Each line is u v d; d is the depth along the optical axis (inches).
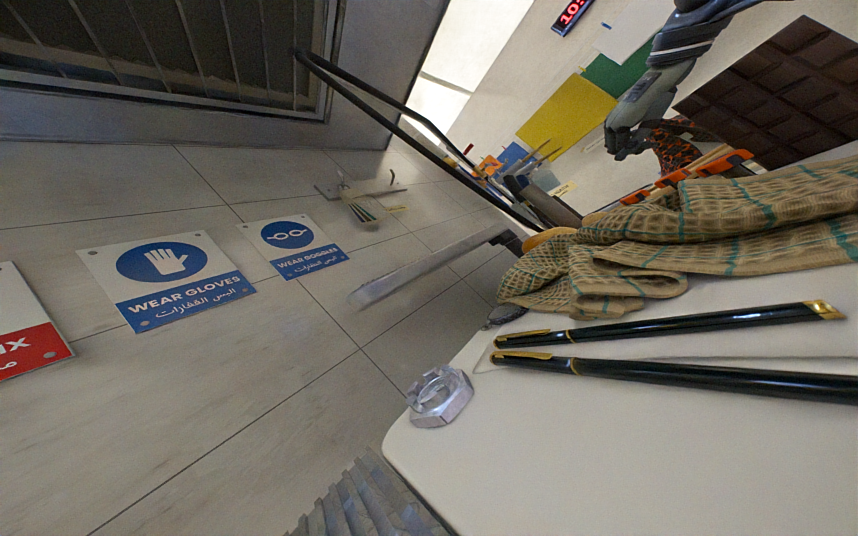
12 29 9.41
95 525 6.54
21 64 11.11
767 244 4.21
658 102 11.98
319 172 20.70
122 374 8.47
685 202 6.52
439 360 14.43
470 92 83.81
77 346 8.41
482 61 117.33
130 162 13.58
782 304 2.79
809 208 3.73
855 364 2.17
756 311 2.90
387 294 10.03
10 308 8.20
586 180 70.67
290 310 12.39
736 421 2.26
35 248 9.53
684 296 4.28
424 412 5.04
